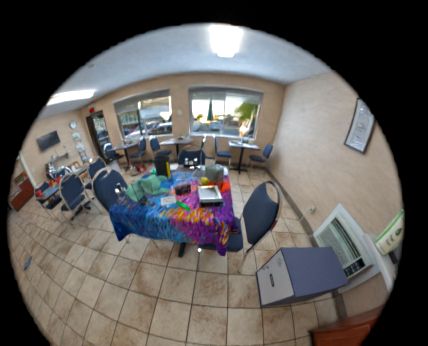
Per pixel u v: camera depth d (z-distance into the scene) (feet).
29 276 2.202
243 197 7.106
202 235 2.397
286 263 2.227
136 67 3.447
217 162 11.266
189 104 7.821
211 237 2.509
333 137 3.033
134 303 2.925
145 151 10.898
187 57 3.346
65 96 2.540
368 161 1.714
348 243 2.756
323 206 4.134
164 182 3.181
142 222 2.318
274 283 2.536
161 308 2.926
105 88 4.797
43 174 5.216
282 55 1.957
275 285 2.475
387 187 1.165
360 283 1.849
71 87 2.192
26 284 1.837
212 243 2.675
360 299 1.654
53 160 5.906
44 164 5.045
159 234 2.568
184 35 1.491
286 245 4.600
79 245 4.144
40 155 4.319
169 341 2.296
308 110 4.039
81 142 8.529
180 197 2.633
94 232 4.774
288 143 6.701
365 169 1.909
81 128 7.791
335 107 2.301
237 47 2.237
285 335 2.273
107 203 3.090
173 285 3.455
